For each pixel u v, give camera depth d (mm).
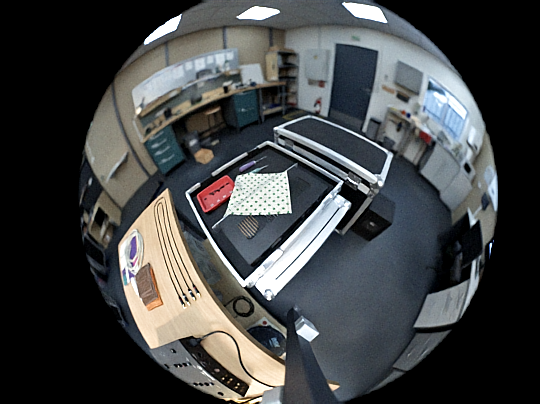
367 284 863
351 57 1488
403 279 806
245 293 698
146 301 166
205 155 1784
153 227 394
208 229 461
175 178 1700
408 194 1470
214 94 1969
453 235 685
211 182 615
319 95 2774
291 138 807
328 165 729
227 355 150
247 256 375
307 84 2739
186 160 1874
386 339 432
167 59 603
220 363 117
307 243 463
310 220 449
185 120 1917
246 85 2078
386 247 1052
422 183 1634
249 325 554
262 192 526
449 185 1103
